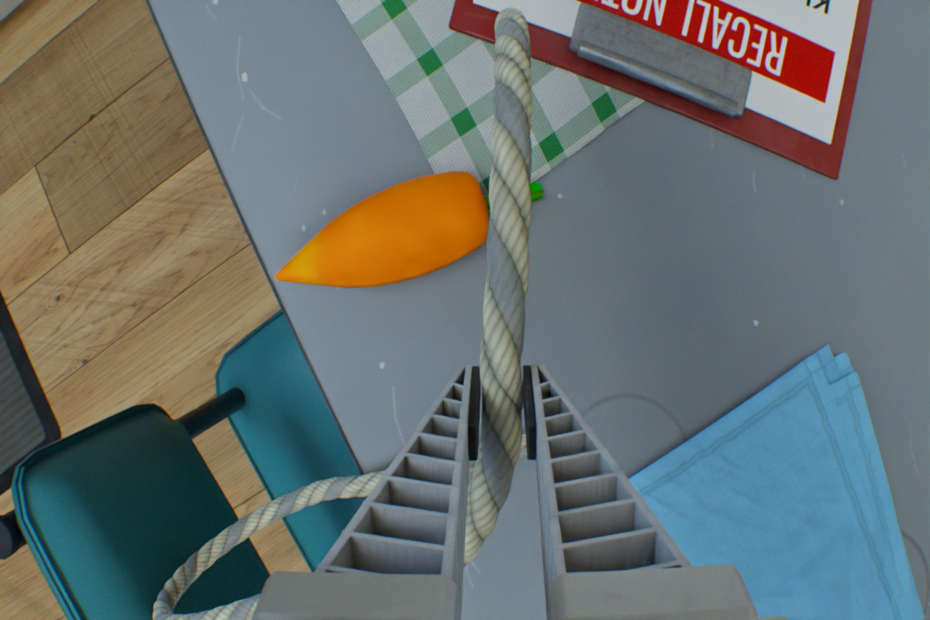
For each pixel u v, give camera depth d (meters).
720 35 0.415
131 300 1.174
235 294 1.169
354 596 0.102
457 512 0.129
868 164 0.421
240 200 0.431
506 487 0.199
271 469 0.711
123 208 1.170
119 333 1.176
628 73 0.410
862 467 0.423
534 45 0.419
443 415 0.180
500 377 0.189
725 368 0.427
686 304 0.427
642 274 0.427
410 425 0.432
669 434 0.429
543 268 0.428
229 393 0.681
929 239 0.422
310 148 0.429
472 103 0.425
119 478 0.441
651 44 0.411
